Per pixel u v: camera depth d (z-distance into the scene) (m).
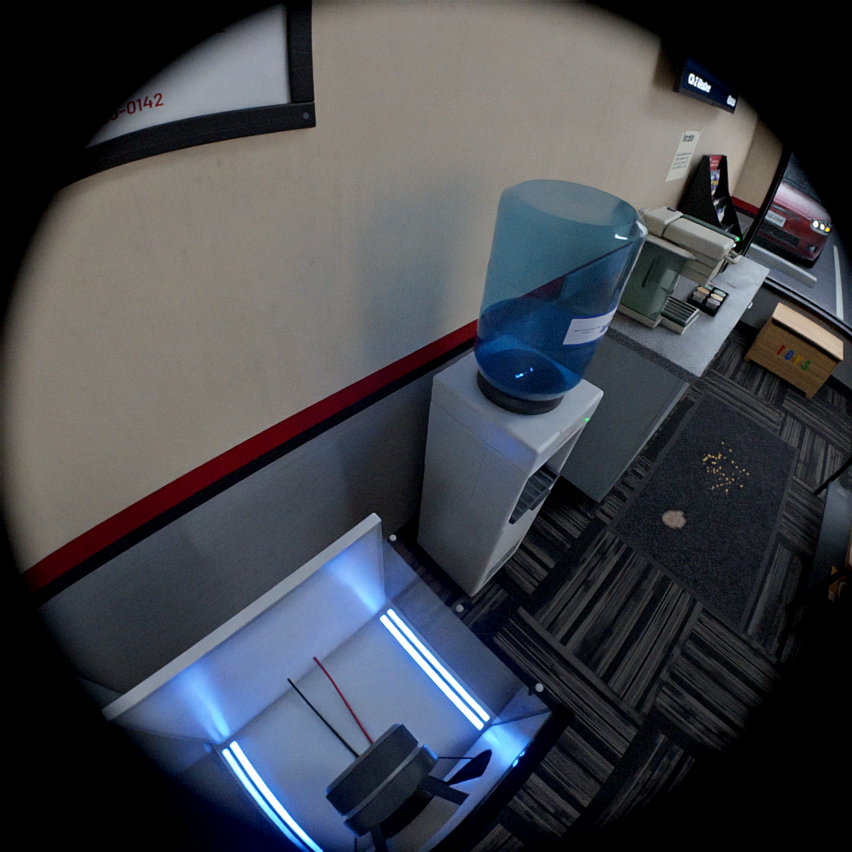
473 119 0.665
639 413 1.398
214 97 0.378
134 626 0.776
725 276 1.765
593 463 1.677
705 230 1.183
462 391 0.935
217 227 0.479
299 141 0.486
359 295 0.729
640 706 1.288
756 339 2.848
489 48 0.587
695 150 1.584
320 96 0.466
